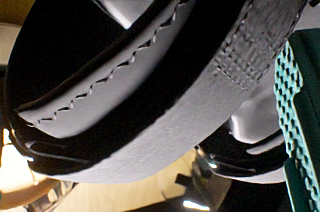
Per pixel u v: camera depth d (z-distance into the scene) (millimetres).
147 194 703
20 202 414
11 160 375
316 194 100
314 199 101
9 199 407
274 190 2218
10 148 365
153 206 2643
